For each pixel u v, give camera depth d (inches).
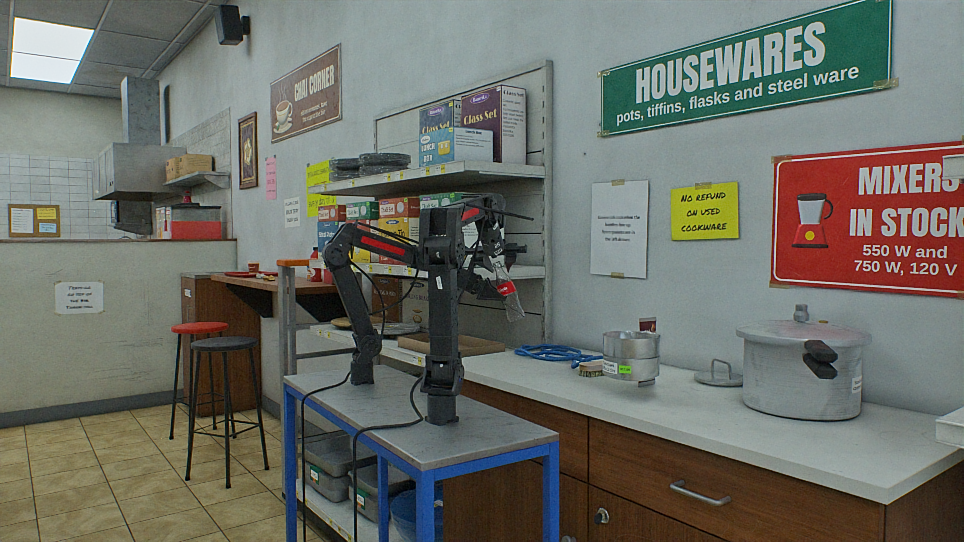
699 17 66.34
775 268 60.46
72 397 173.35
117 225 293.55
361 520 97.94
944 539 43.07
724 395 57.05
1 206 304.44
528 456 49.60
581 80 79.90
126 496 120.36
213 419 161.88
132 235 337.74
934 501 41.75
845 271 55.47
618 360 54.98
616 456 52.61
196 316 171.71
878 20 52.80
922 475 38.82
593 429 54.58
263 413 177.14
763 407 50.95
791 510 40.99
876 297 53.75
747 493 43.39
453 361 54.27
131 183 234.72
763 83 60.84
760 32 60.92
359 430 53.93
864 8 53.62
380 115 119.23
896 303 52.56
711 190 65.62
